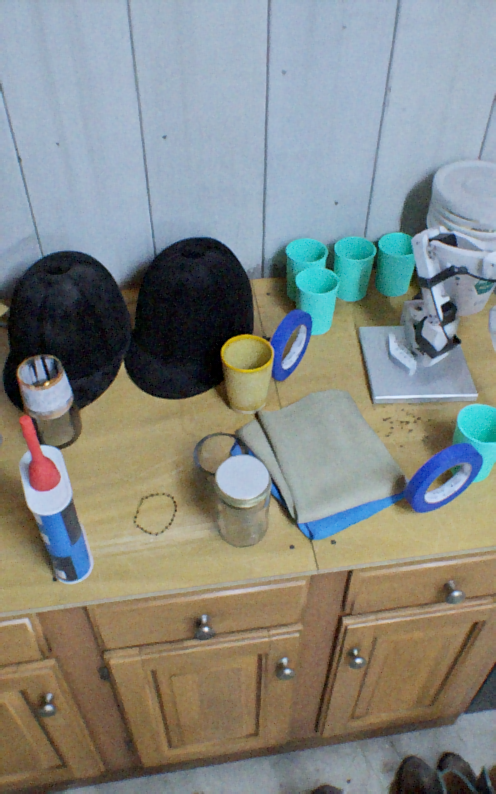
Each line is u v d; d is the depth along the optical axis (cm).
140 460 108.4
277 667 120.0
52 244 127.2
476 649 128.8
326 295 121.9
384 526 101.6
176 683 118.3
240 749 147.9
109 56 105.7
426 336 113.9
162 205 125.1
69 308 110.5
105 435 111.6
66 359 112.4
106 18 101.9
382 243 134.5
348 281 131.9
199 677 118.0
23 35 101.8
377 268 135.2
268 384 112.4
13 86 106.6
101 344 115.0
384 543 99.6
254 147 120.0
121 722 131.9
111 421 113.6
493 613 118.4
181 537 99.4
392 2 106.6
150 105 112.0
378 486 102.9
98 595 93.2
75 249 128.7
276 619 106.9
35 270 113.2
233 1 103.1
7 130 111.2
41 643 101.8
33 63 104.7
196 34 105.5
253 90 113.0
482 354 126.6
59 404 101.5
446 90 118.2
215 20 104.5
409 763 158.4
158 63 107.6
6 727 120.0
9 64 104.3
